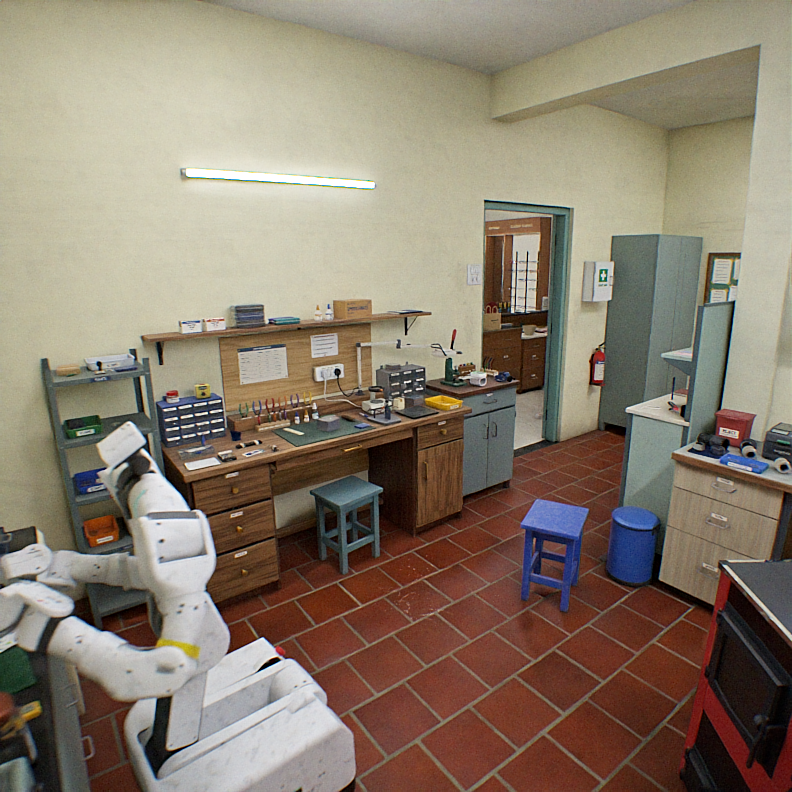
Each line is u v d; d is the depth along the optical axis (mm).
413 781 1711
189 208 2661
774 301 2462
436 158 3513
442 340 3865
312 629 2484
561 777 1706
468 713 1986
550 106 3414
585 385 5080
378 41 3047
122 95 2375
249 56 2675
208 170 2677
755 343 2564
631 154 4822
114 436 1225
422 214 3537
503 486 4032
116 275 2523
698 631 2383
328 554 3141
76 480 2424
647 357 4780
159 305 2670
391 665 2247
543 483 4085
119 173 2439
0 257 2226
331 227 3159
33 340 2366
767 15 2252
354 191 3201
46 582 1341
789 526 2295
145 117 2453
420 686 2127
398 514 3437
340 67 2983
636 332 4827
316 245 3124
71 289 2419
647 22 2706
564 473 4271
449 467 3359
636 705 1987
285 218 2977
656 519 2709
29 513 2489
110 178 2421
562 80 3196
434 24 2826
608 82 2955
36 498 2496
